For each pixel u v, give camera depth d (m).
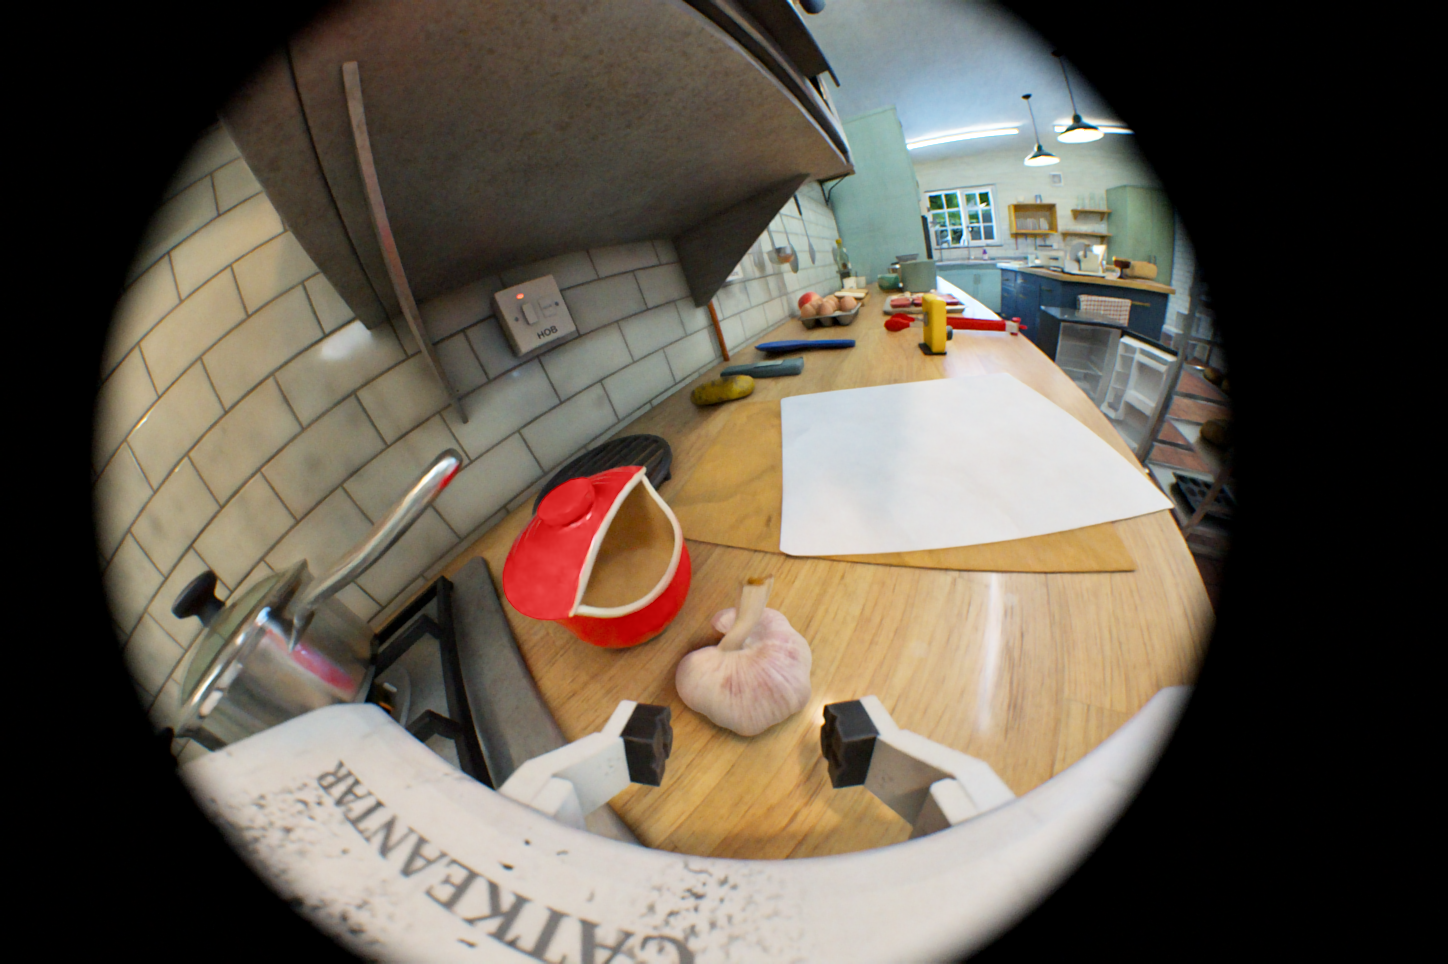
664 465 0.272
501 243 0.215
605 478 0.164
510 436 0.344
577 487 0.135
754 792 0.066
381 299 0.166
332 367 0.177
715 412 0.383
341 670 0.086
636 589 0.171
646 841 0.058
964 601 0.085
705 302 0.517
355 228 0.078
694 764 0.083
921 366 0.280
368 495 0.226
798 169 0.234
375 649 0.123
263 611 0.054
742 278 0.639
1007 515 0.097
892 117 0.615
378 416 0.225
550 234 0.251
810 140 0.161
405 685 0.139
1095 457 0.071
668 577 0.127
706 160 0.189
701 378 0.559
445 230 0.142
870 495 0.164
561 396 0.385
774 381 0.405
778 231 0.755
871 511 0.154
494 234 0.190
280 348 0.127
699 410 0.411
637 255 0.422
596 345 0.408
